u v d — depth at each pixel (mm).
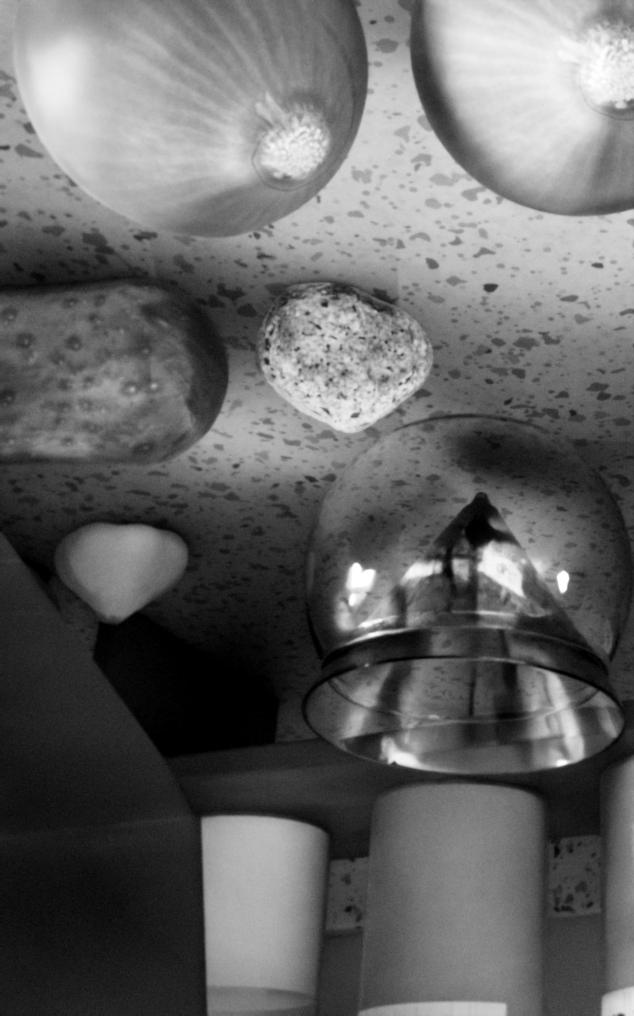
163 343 408
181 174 279
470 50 271
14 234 413
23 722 99
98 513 570
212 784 591
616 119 267
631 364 481
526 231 417
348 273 433
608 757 569
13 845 75
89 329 404
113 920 71
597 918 785
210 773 584
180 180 281
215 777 584
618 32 257
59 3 273
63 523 577
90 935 70
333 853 698
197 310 423
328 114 280
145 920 71
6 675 105
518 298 445
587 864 777
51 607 117
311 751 575
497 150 281
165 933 71
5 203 401
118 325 405
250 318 453
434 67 280
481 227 415
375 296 444
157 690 660
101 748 96
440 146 384
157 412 407
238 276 433
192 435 420
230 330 459
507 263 430
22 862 73
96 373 402
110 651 635
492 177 290
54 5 274
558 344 469
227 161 276
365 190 399
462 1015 542
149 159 277
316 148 278
